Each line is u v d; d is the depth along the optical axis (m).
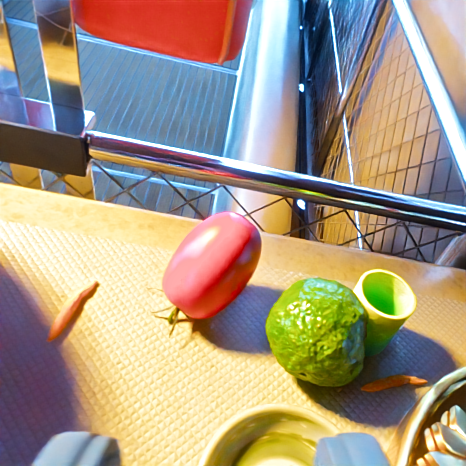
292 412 0.254
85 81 2.828
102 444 0.076
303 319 0.257
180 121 2.770
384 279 0.312
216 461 0.234
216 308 0.283
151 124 2.687
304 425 0.256
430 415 0.274
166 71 3.116
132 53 3.175
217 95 3.056
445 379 0.292
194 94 3.002
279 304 0.274
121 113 2.693
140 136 2.590
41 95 2.639
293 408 0.255
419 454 0.257
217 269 0.270
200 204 1.977
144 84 2.951
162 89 2.958
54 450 0.073
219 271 0.270
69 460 0.070
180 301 0.277
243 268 0.277
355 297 0.272
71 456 0.071
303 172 1.464
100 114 2.643
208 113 2.892
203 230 0.277
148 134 2.618
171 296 0.278
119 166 2.388
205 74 3.204
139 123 2.668
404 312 0.303
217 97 3.040
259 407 0.251
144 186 1.975
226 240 0.272
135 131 2.610
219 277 0.271
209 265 0.269
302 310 0.259
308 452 0.254
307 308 0.259
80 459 0.071
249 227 0.282
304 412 0.255
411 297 0.298
